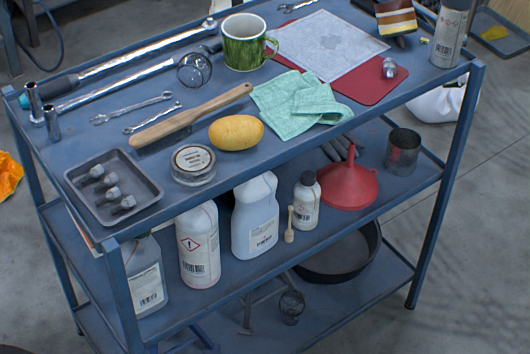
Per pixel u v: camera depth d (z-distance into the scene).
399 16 1.411
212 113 1.294
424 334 1.975
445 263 2.163
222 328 1.834
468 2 1.296
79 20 3.147
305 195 1.447
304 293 1.914
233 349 1.789
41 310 2.008
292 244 1.501
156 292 1.329
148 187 1.149
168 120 1.224
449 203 2.348
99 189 1.135
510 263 2.162
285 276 1.831
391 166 1.644
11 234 2.215
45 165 1.165
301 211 1.481
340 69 1.393
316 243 1.504
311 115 1.273
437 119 2.604
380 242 1.948
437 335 1.972
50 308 2.014
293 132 1.254
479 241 2.228
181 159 1.162
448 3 1.303
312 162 1.683
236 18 1.380
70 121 1.275
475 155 2.524
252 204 1.349
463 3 1.292
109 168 1.185
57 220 1.537
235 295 1.399
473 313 2.026
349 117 1.270
